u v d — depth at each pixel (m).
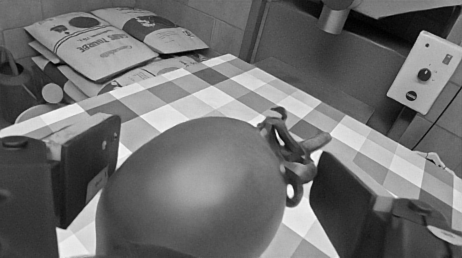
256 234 0.082
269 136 0.102
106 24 1.560
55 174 0.060
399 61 0.857
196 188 0.077
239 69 0.731
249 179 0.083
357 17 1.258
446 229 0.053
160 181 0.078
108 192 0.084
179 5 1.864
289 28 1.037
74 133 0.070
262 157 0.090
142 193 0.077
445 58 0.674
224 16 1.687
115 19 1.701
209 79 0.652
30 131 0.403
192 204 0.075
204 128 0.092
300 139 0.541
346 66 0.965
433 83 0.717
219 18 1.714
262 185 0.084
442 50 0.676
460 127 1.157
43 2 1.584
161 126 0.482
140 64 1.392
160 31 1.637
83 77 1.352
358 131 0.614
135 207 0.076
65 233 0.297
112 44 1.398
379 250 0.062
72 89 1.452
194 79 0.637
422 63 0.716
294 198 0.114
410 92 0.757
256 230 0.082
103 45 1.365
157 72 1.297
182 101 0.556
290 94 0.681
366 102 0.968
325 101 0.912
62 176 0.063
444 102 1.164
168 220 0.074
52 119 0.435
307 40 1.014
